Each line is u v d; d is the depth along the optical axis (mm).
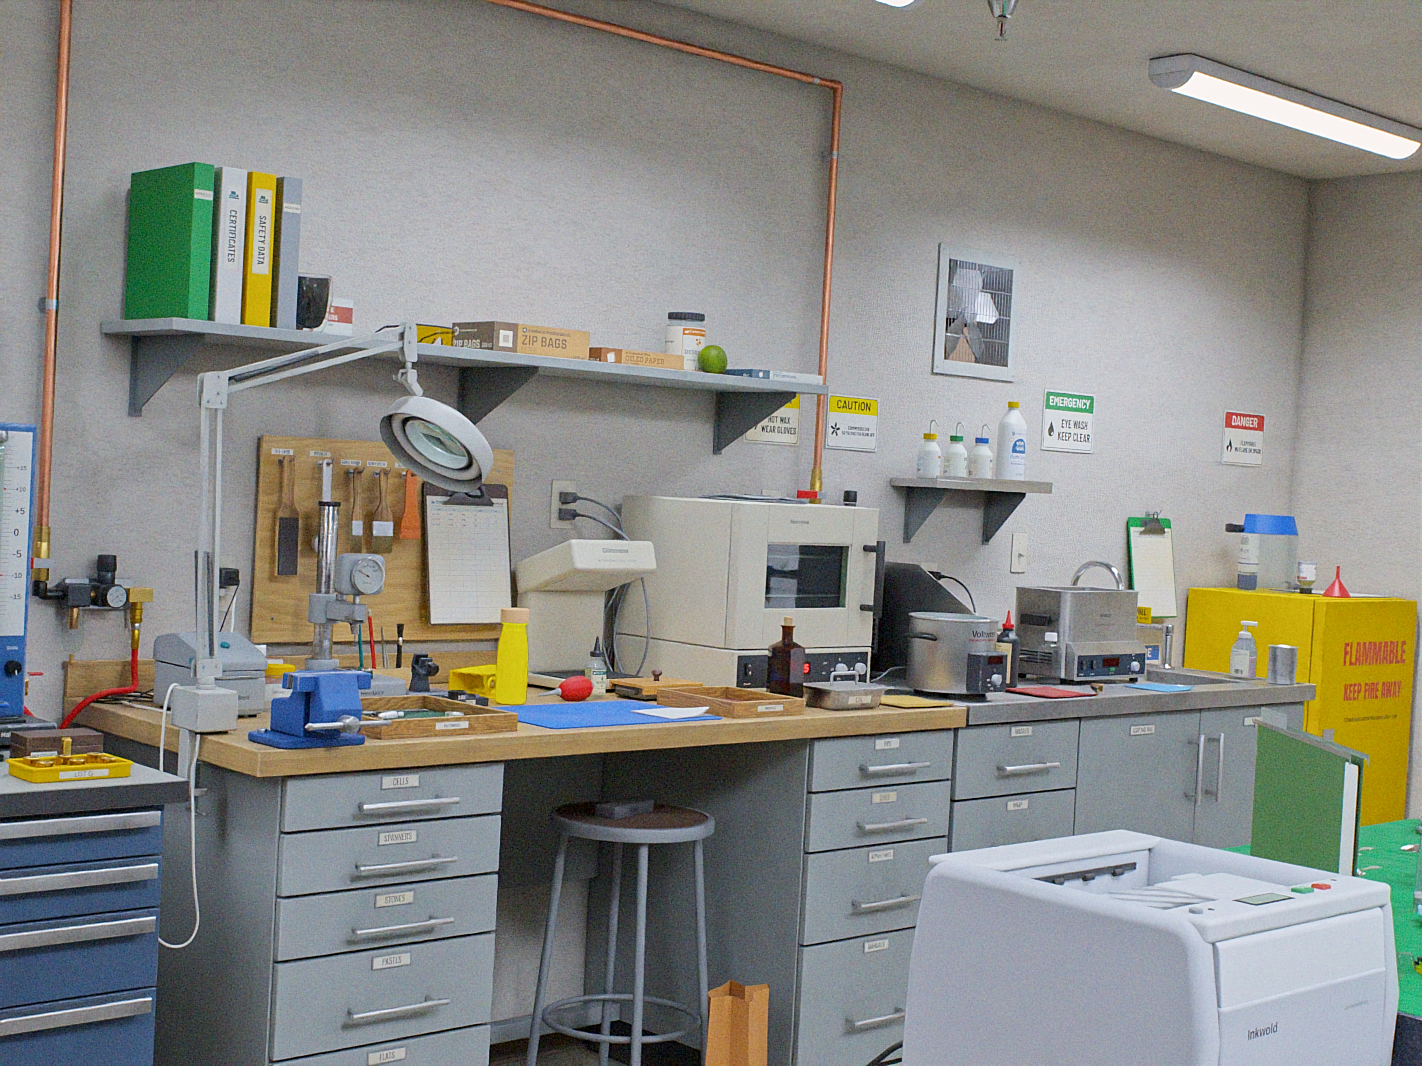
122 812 3052
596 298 4594
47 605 3726
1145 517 6118
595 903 4652
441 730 3480
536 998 4120
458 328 4227
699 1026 4150
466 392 4333
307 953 3313
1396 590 6416
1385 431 6458
